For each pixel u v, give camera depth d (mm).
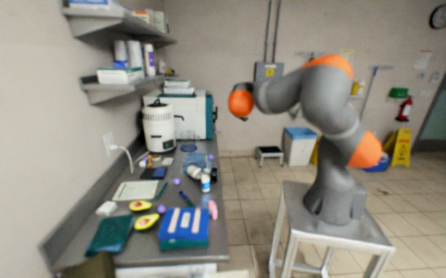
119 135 1214
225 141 3180
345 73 536
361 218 940
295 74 643
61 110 736
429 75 3022
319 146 912
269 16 2493
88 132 901
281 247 1735
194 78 2759
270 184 2600
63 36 747
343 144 729
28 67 602
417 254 1710
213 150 1530
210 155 1373
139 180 1137
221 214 909
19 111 573
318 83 537
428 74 3015
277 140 3250
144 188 1063
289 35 2642
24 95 588
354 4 2560
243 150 3272
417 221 2067
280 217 1299
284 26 2594
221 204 971
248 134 3165
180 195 1025
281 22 2573
